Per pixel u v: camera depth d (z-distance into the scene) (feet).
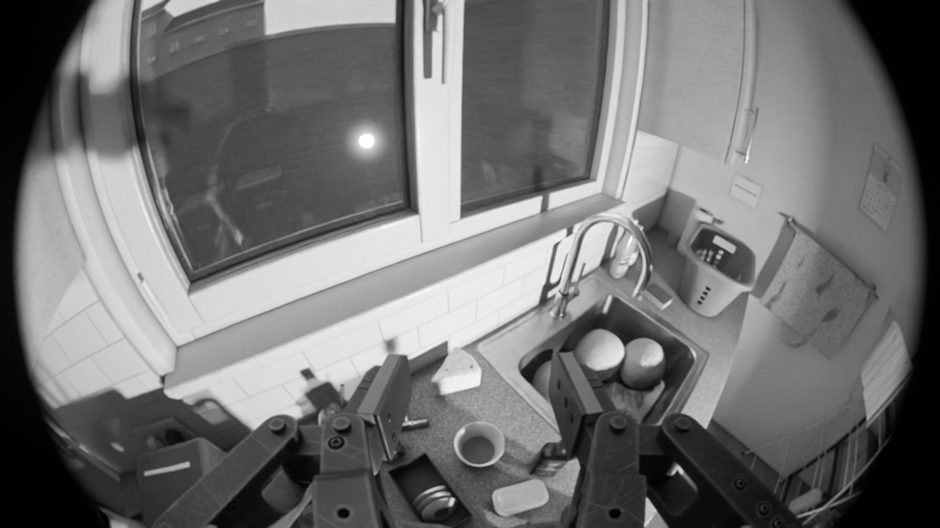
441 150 1.479
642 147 2.642
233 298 1.112
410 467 1.452
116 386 0.554
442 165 1.532
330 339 1.336
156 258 0.751
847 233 1.321
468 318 2.152
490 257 1.845
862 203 0.968
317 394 1.584
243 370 1.063
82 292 0.367
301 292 1.437
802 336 2.043
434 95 1.286
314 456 0.178
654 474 0.168
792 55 1.241
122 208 0.545
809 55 0.978
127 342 0.616
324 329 1.294
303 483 0.180
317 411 1.655
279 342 1.184
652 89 2.081
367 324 1.445
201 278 1.041
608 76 2.157
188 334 1.033
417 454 1.540
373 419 0.226
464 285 1.930
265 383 1.289
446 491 1.278
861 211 1.016
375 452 0.216
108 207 0.505
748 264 2.410
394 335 1.758
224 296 1.074
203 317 1.022
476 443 1.591
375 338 1.669
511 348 2.301
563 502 1.247
